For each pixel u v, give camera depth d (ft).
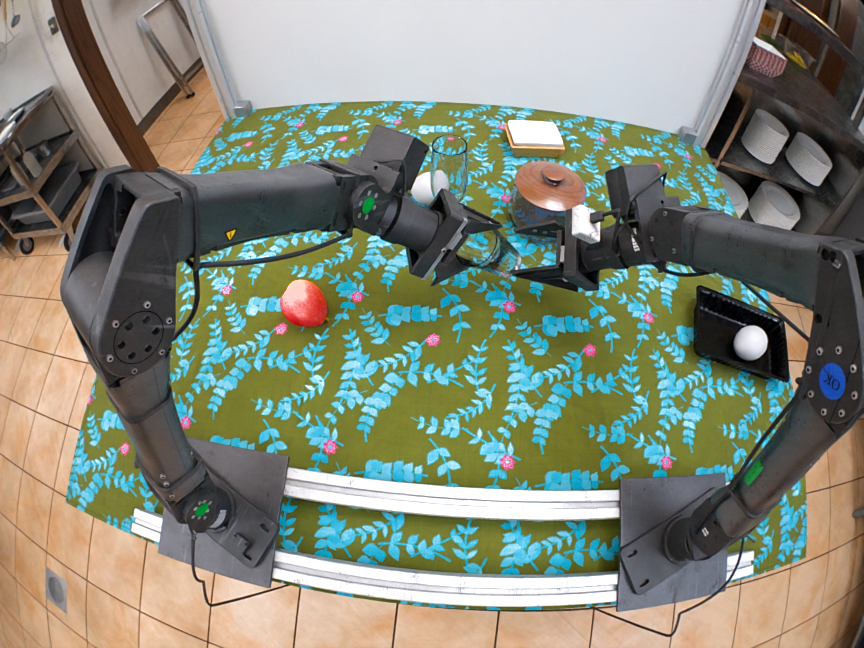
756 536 1.541
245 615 3.313
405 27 2.607
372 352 2.129
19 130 3.581
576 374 2.044
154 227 0.651
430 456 1.870
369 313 2.239
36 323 5.072
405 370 2.078
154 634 3.057
